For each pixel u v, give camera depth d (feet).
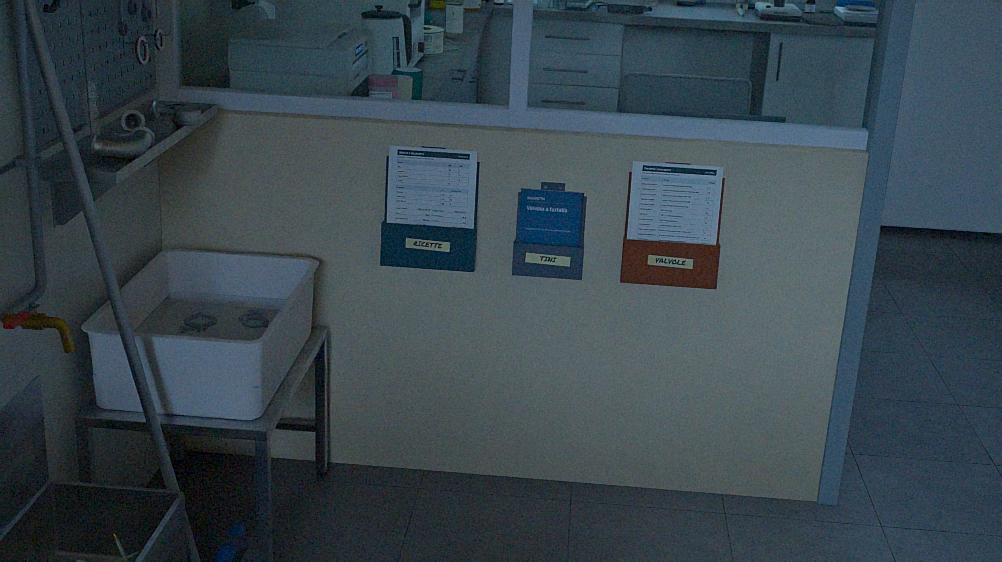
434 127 10.002
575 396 10.692
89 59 8.613
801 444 10.666
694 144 9.871
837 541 10.239
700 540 10.157
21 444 8.061
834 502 10.781
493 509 10.471
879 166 9.767
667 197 9.983
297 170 10.219
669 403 10.640
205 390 8.703
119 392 8.768
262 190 10.303
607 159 9.970
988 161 17.961
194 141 10.209
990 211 18.203
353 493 10.616
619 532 10.217
